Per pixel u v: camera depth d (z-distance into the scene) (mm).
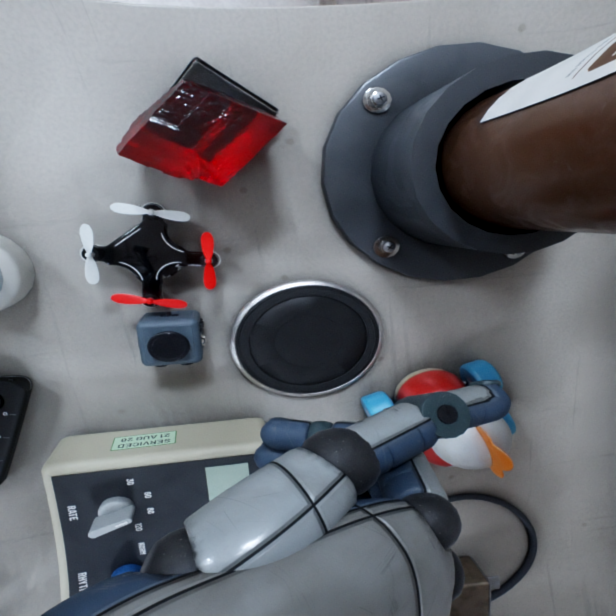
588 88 147
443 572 117
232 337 306
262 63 268
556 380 369
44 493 323
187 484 285
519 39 289
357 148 283
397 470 141
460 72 280
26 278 268
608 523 423
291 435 170
